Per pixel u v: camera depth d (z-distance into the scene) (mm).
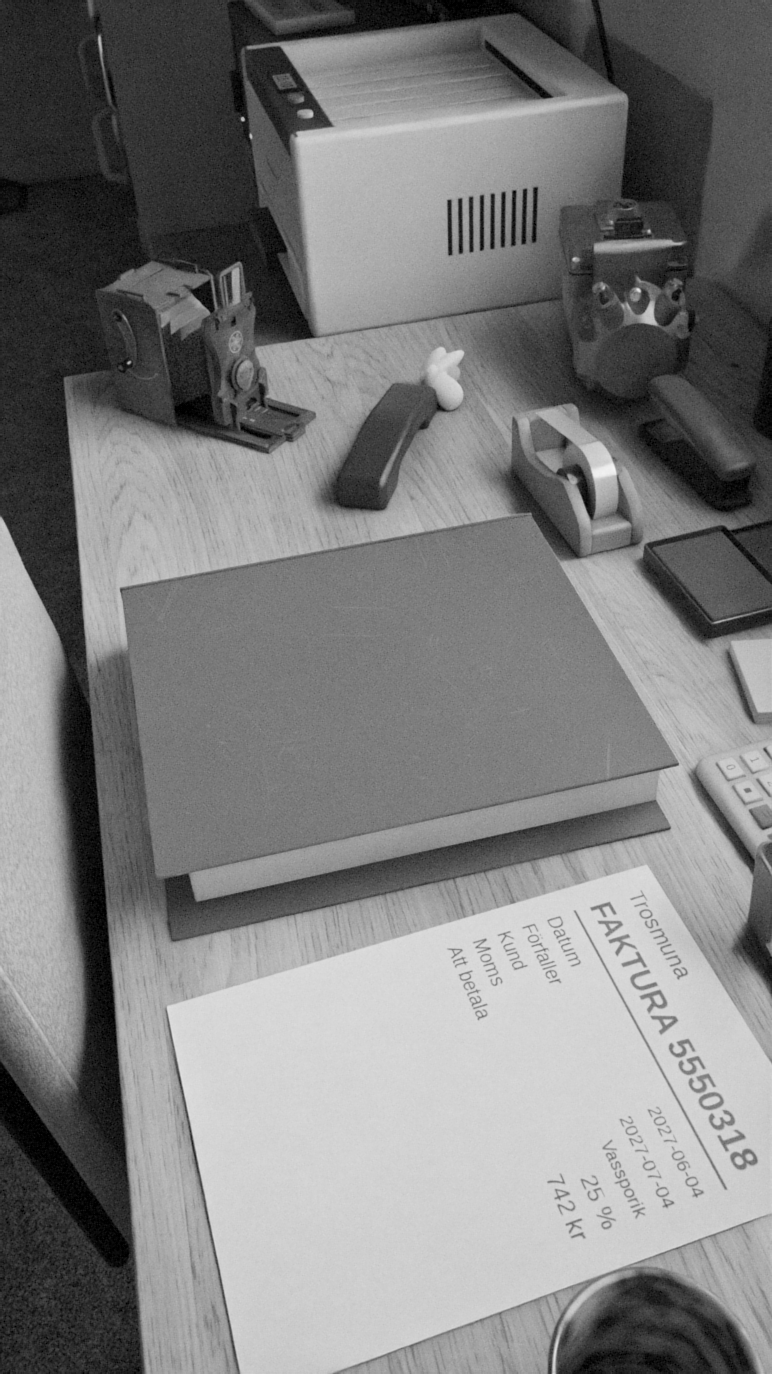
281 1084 633
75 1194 773
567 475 960
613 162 1284
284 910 716
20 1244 1309
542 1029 649
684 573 922
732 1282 549
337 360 1245
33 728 775
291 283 1403
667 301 1047
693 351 1219
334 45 1459
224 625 831
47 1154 735
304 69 1468
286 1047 649
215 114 2571
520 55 1375
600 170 1286
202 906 721
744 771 766
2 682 734
